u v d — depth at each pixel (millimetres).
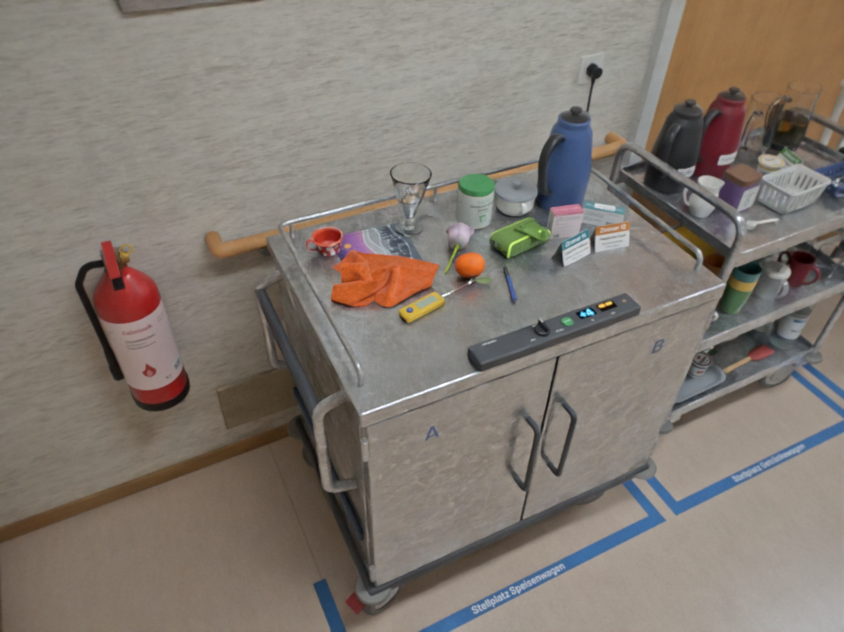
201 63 1457
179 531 2102
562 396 1523
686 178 1793
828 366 2670
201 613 1917
